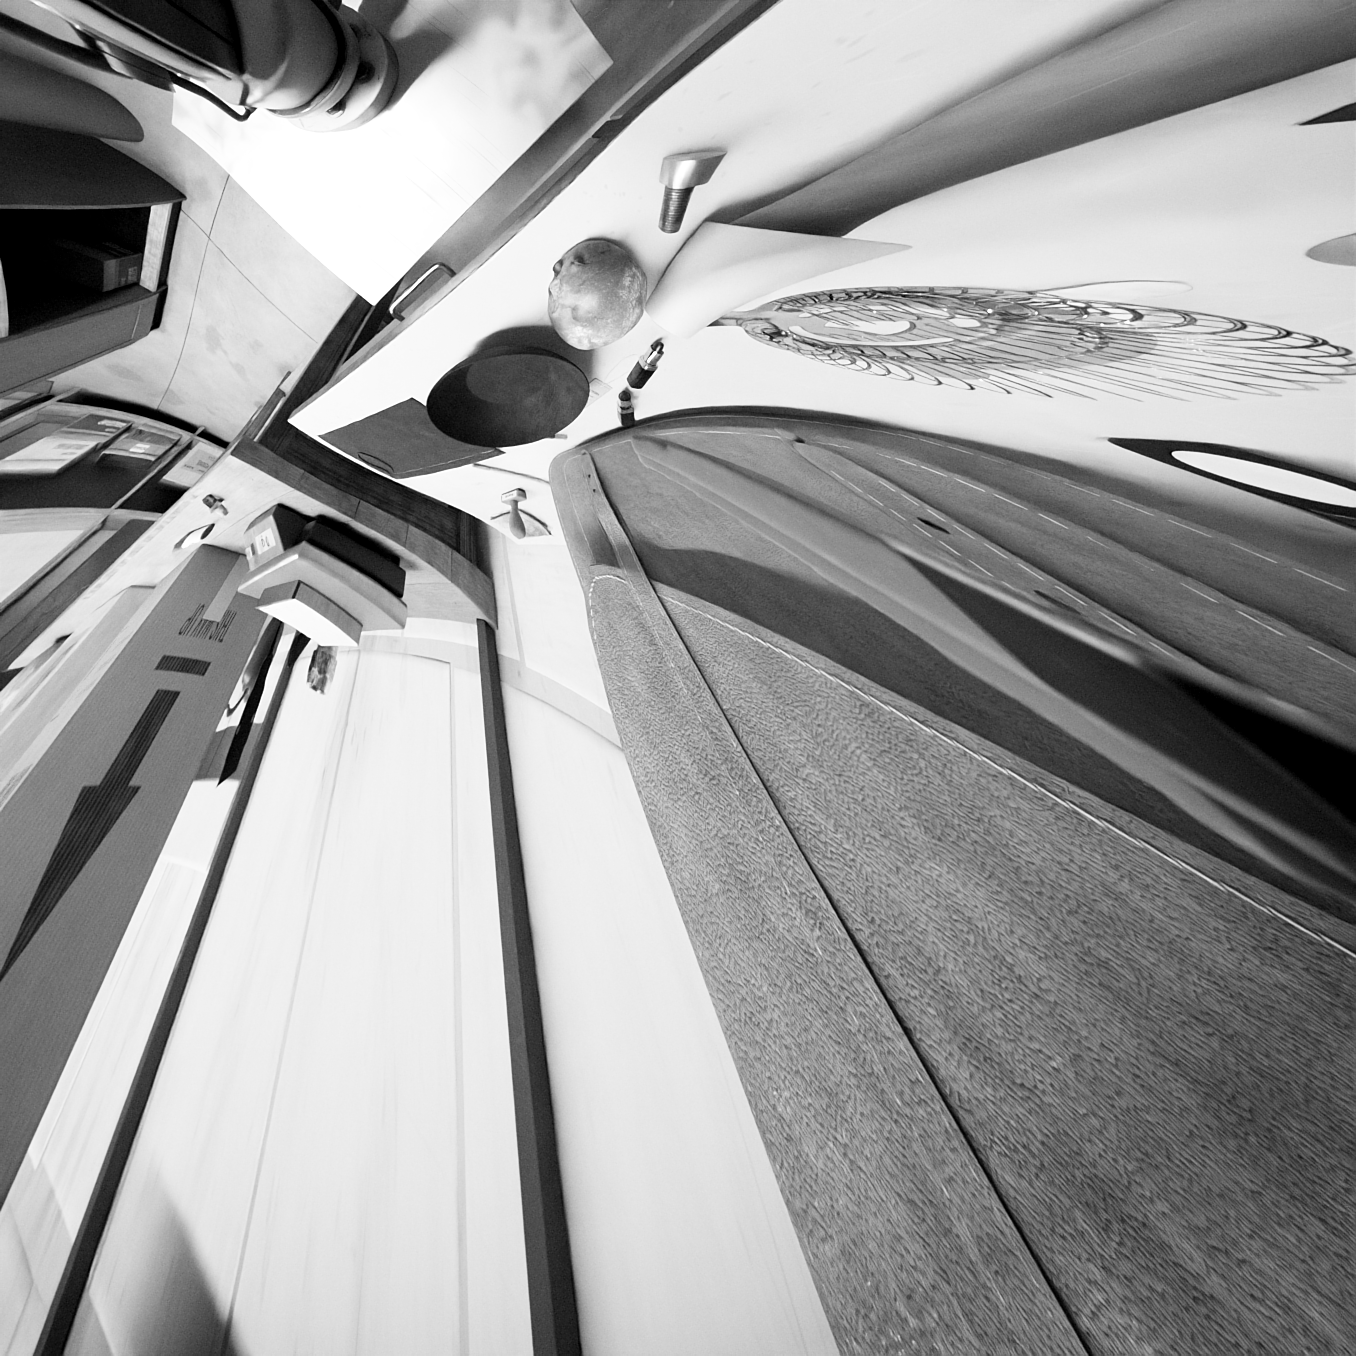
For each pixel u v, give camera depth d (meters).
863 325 0.213
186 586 0.669
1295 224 0.177
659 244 0.207
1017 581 0.201
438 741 0.587
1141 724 0.055
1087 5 0.149
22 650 2.048
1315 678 0.192
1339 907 0.178
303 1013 0.645
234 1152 0.667
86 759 0.601
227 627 0.676
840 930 0.190
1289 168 0.169
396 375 0.325
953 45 0.152
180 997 0.830
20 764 0.706
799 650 0.203
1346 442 0.214
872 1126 0.188
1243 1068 0.170
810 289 0.205
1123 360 0.200
